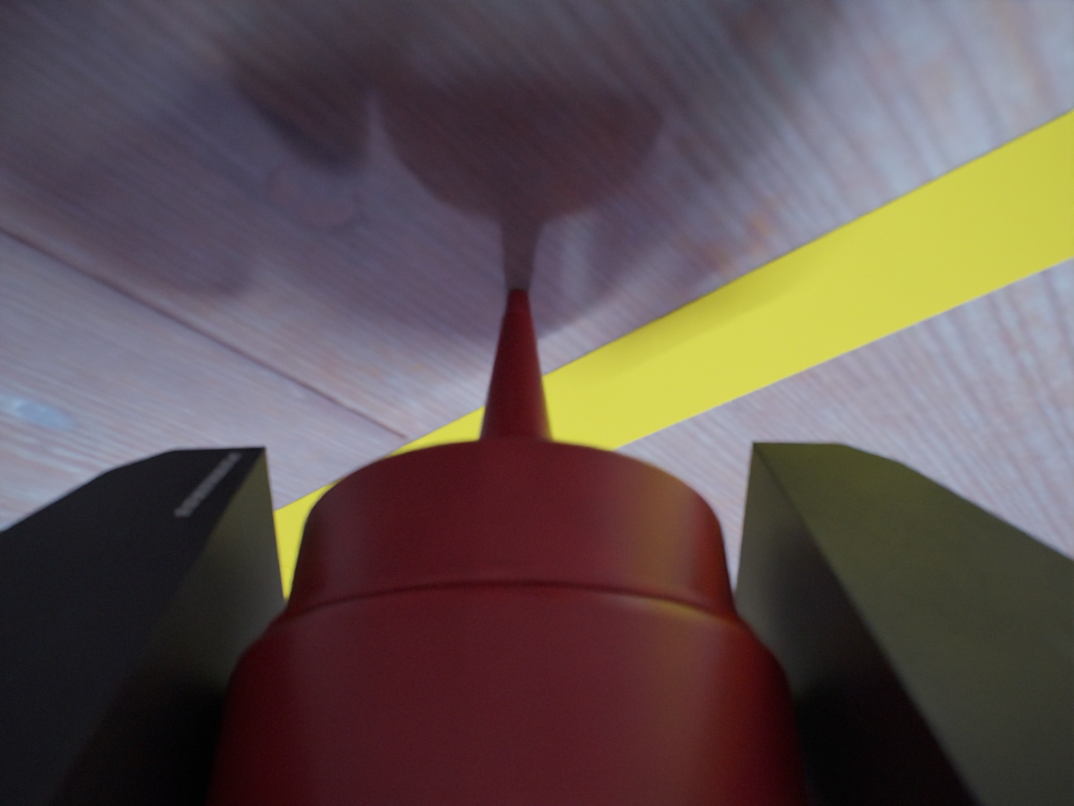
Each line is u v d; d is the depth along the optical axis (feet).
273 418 0.451
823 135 0.300
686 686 0.202
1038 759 0.171
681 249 0.347
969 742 0.175
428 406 0.442
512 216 0.332
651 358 0.407
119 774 0.189
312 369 0.415
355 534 0.240
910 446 0.476
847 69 0.278
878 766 0.204
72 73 0.279
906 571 0.233
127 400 0.437
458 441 0.246
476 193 0.322
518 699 0.189
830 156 0.307
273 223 0.334
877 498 0.272
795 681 0.264
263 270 0.357
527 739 0.184
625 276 0.360
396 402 0.439
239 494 0.274
